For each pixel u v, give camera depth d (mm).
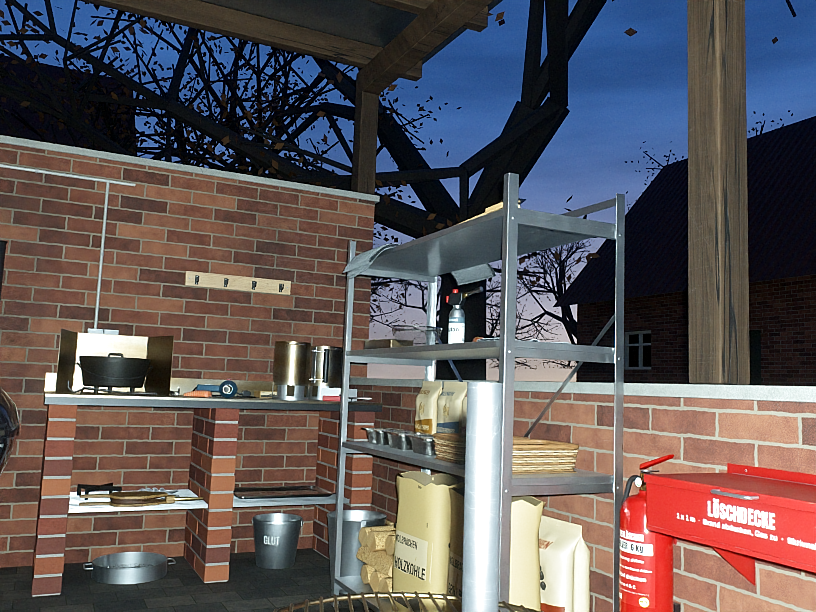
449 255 2975
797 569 1800
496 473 606
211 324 4175
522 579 2202
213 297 4192
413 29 4089
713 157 2138
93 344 3835
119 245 3994
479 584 592
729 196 2125
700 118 2194
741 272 2121
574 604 2331
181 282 4122
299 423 4352
